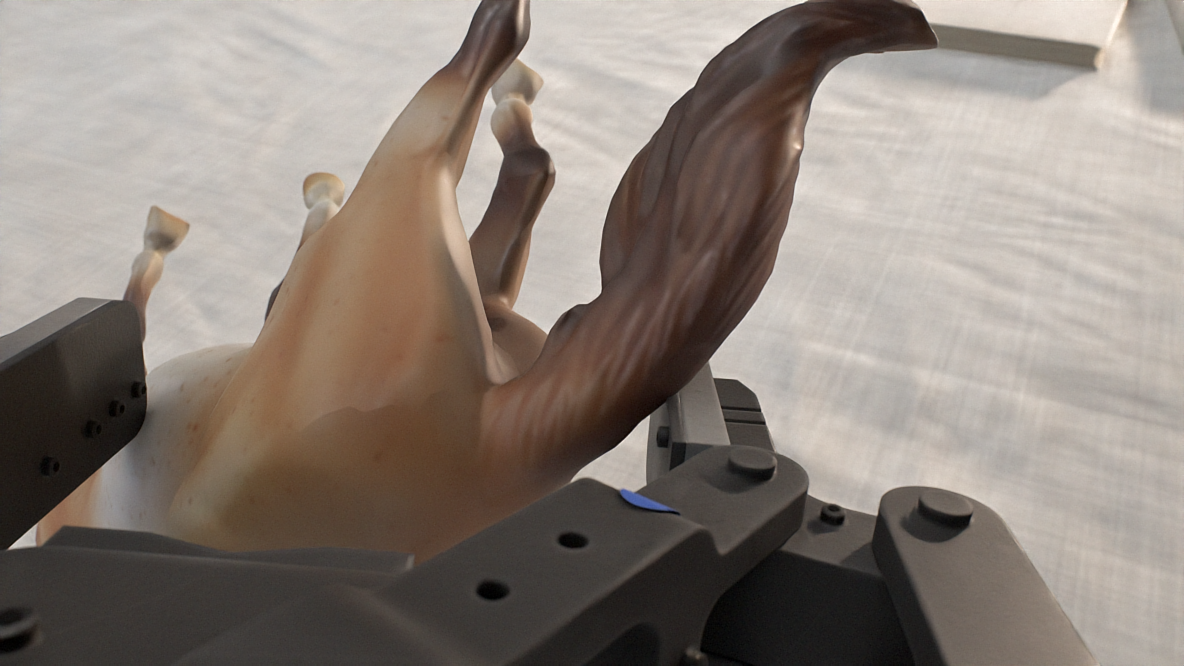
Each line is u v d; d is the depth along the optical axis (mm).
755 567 93
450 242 123
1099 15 534
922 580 79
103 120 559
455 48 606
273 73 596
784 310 367
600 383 112
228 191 478
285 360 121
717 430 108
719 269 113
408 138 135
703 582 79
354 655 54
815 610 92
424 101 138
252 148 515
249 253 430
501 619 62
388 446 112
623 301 117
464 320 118
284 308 130
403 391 111
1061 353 336
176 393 144
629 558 70
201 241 442
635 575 69
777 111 124
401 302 116
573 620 63
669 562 73
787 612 93
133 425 142
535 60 581
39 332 122
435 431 112
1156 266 372
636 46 586
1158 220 396
